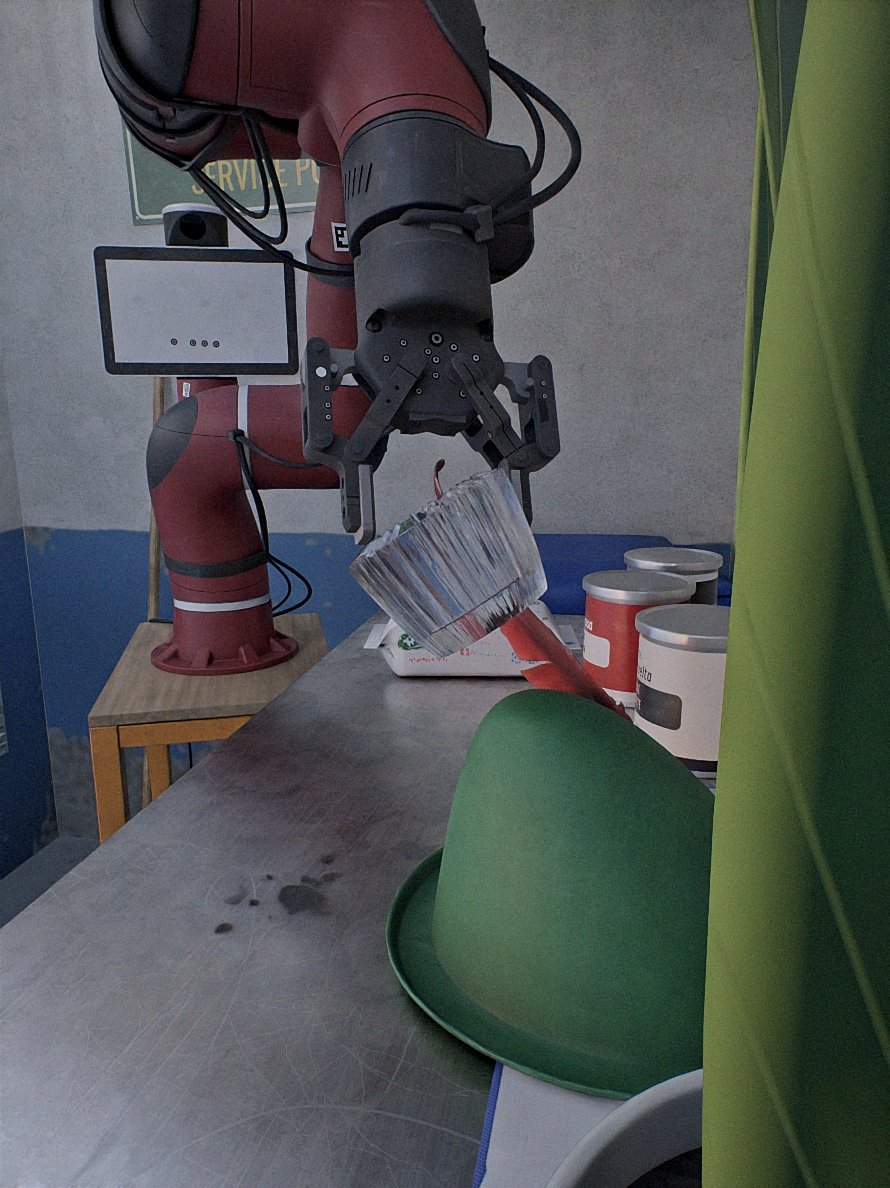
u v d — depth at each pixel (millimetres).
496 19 1686
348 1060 384
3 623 2099
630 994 376
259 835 582
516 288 1786
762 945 92
